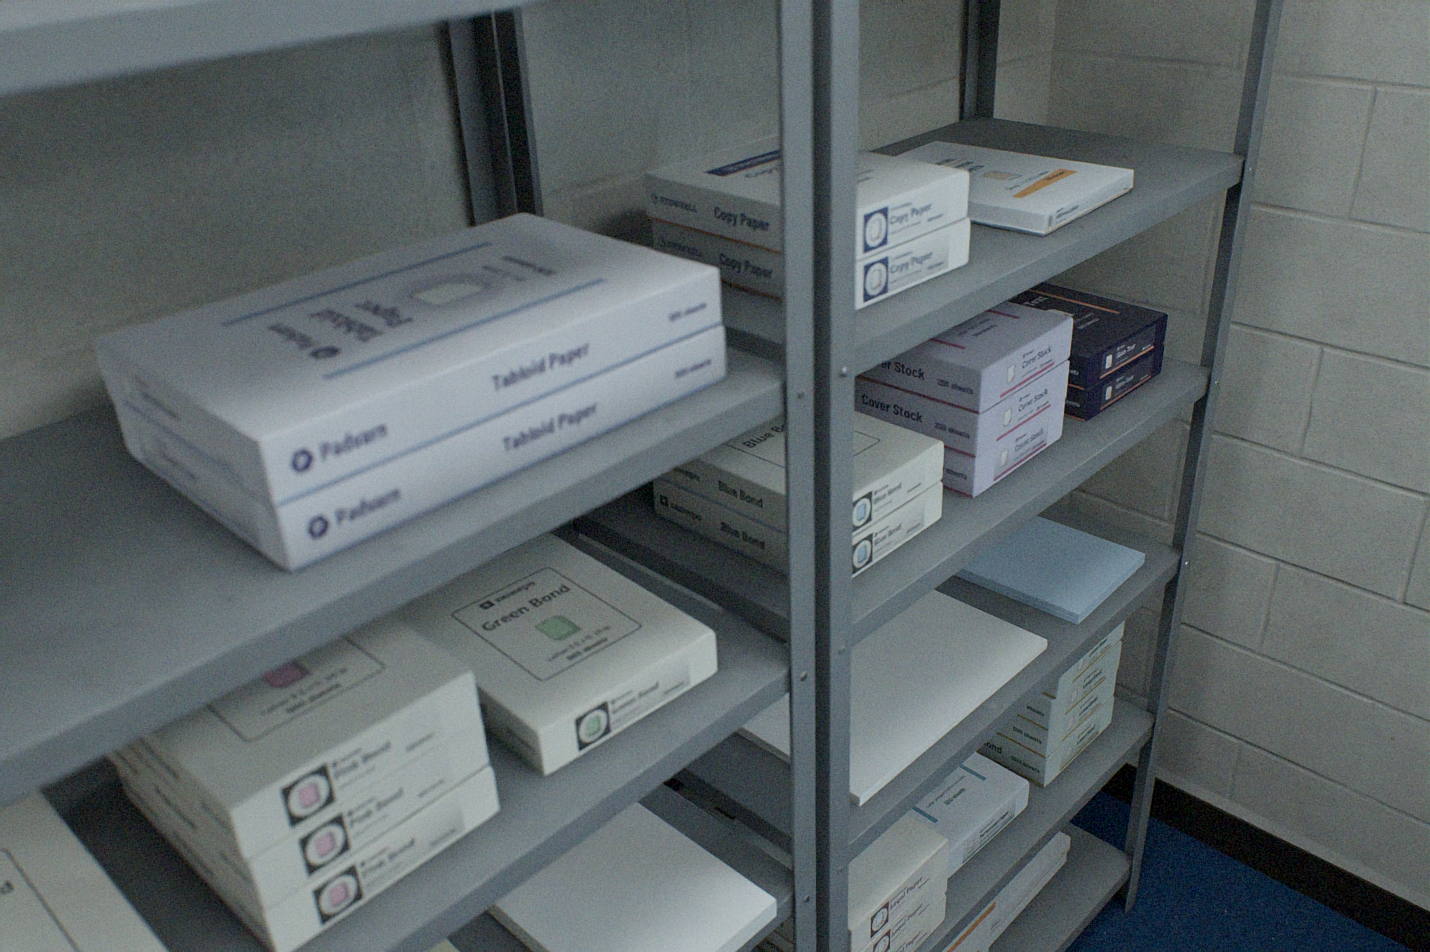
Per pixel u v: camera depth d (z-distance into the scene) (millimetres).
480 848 1064
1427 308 1855
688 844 1457
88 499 972
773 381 1114
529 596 1308
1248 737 2358
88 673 771
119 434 1075
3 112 1019
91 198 1088
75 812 1124
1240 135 1712
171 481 983
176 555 892
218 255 1186
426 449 912
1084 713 2061
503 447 963
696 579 1437
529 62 1371
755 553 1442
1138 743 2133
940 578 1439
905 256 1283
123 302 1135
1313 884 2370
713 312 1088
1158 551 2014
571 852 1454
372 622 1096
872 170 1334
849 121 1058
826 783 1393
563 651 1220
